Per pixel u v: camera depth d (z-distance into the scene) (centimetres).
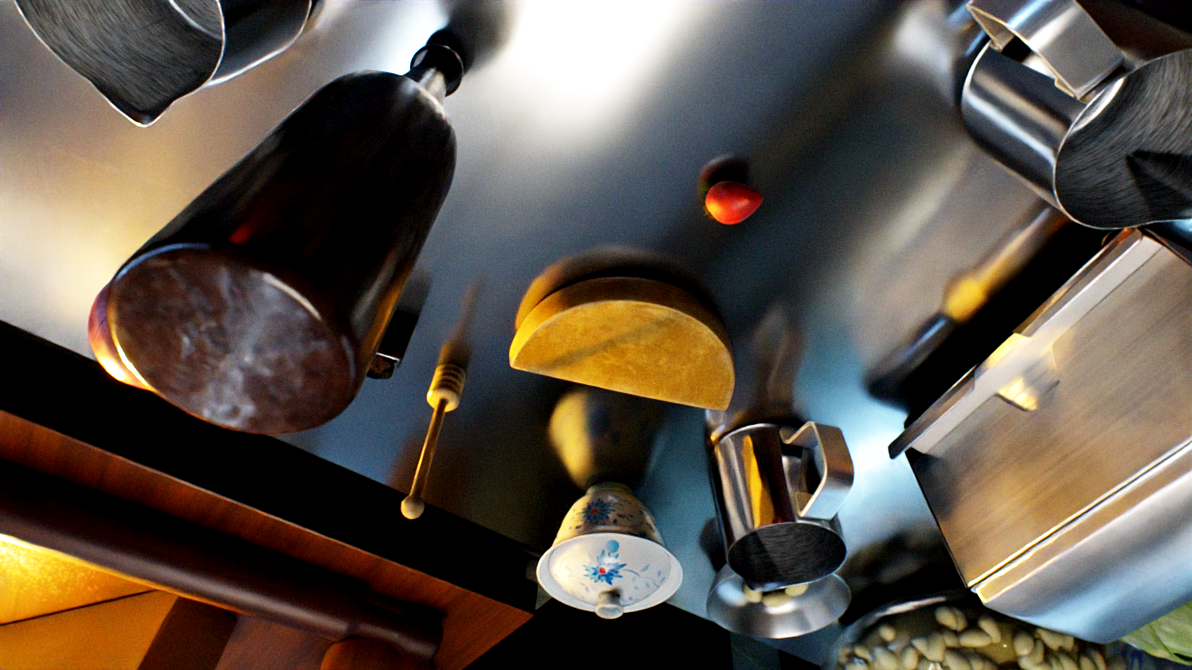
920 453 43.4
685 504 50.6
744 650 230.2
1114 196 28.0
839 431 38.8
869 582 56.1
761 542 45.4
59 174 35.6
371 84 20.3
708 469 45.9
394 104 19.8
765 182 34.3
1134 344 31.3
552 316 36.6
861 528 51.6
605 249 37.1
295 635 64.1
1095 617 32.4
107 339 33.8
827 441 37.9
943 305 38.4
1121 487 29.7
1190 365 28.7
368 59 31.3
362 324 14.2
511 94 32.0
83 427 48.5
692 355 37.9
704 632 89.1
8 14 30.6
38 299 41.0
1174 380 29.1
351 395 14.7
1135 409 30.2
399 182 17.6
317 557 55.5
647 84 31.5
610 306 36.0
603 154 33.7
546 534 53.7
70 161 35.1
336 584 55.9
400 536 57.5
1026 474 34.2
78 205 36.8
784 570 43.3
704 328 36.9
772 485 40.3
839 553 41.1
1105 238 35.2
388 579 57.1
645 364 38.3
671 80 31.3
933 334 39.8
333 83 20.5
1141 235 31.2
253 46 25.3
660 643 83.6
